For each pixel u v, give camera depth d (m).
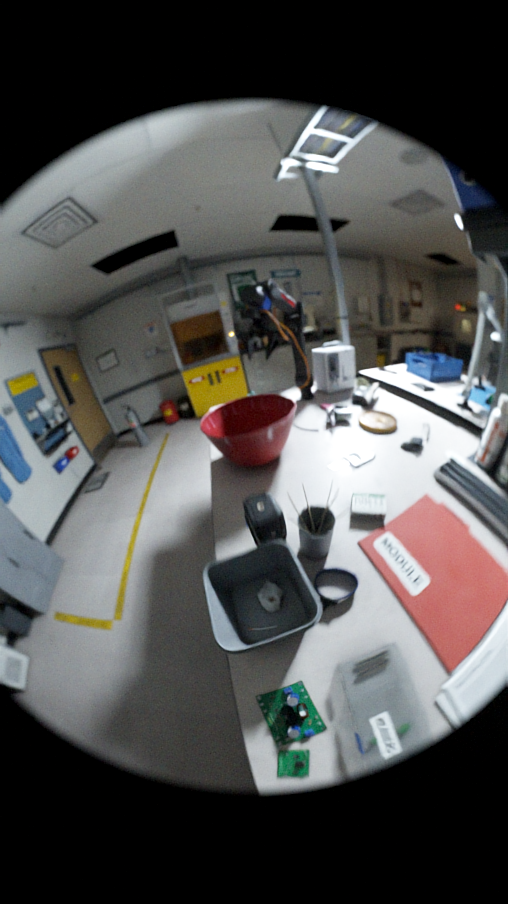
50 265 0.808
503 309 0.823
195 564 1.136
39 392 1.640
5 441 1.045
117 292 2.302
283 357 2.962
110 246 1.121
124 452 2.907
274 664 0.176
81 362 2.616
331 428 0.663
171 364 3.232
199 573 1.076
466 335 2.472
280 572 0.304
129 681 0.463
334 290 0.925
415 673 0.097
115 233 0.955
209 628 0.771
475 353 0.428
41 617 0.664
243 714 0.112
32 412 1.479
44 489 1.535
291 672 0.161
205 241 1.799
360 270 2.748
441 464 0.363
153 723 0.272
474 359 0.441
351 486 0.432
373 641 0.166
